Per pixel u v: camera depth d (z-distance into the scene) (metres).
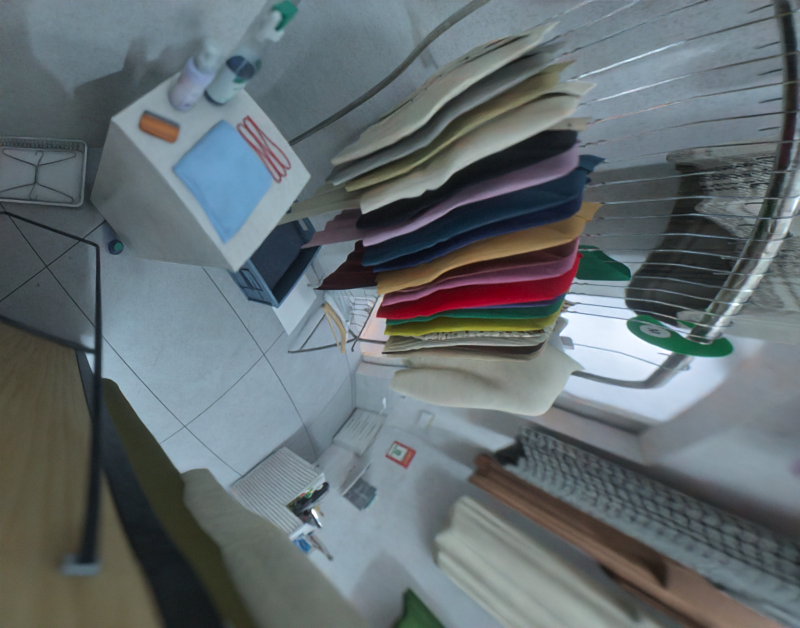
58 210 1.287
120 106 0.924
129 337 1.167
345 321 0.710
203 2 0.436
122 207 0.830
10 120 1.098
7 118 1.080
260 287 1.042
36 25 0.567
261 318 1.165
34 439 0.296
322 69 0.654
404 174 0.231
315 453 0.792
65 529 0.106
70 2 0.492
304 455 0.832
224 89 0.419
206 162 0.437
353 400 0.902
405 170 0.205
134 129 0.467
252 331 1.153
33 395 0.464
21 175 1.317
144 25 0.538
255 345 1.136
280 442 0.948
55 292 1.212
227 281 1.211
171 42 0.579
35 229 1.270
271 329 1.149
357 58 0.467
